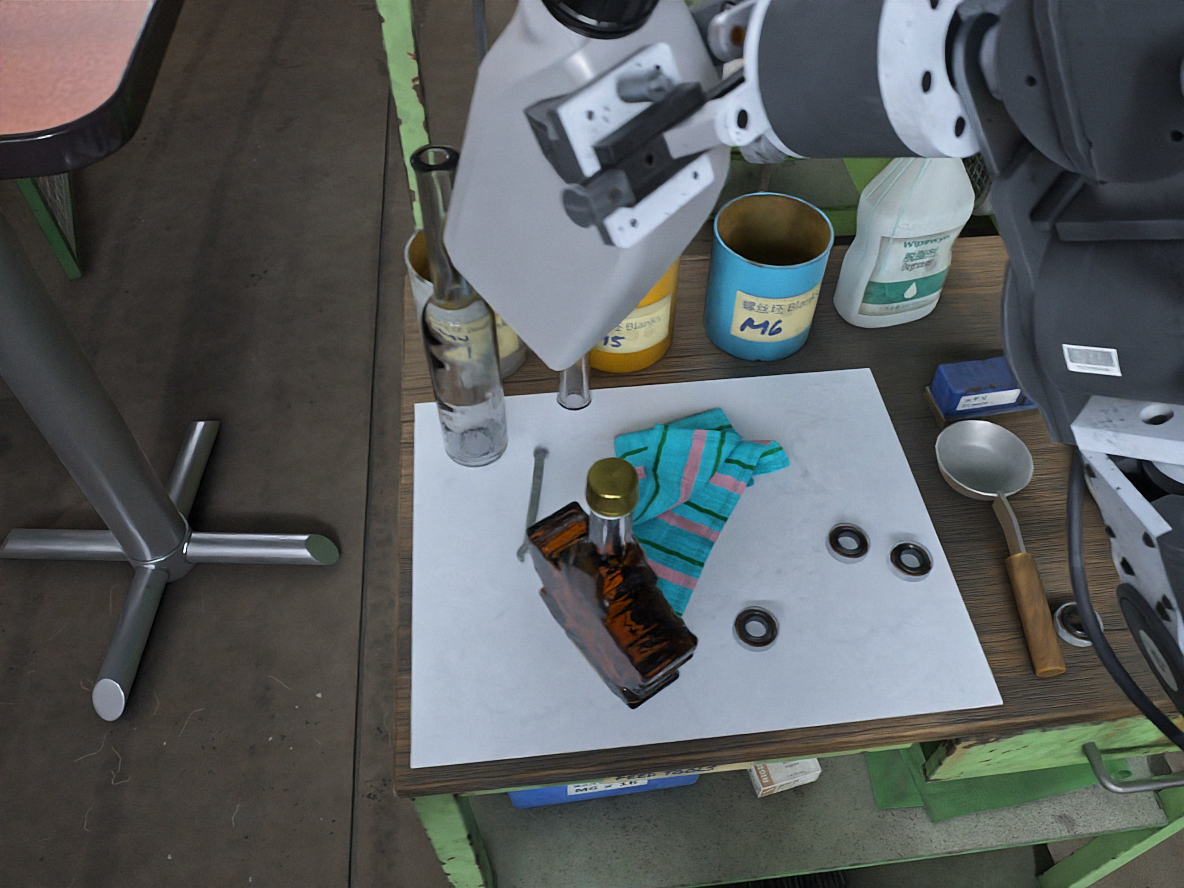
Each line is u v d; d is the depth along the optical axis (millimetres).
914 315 808
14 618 1521
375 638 1502
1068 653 617
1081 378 262
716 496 689
